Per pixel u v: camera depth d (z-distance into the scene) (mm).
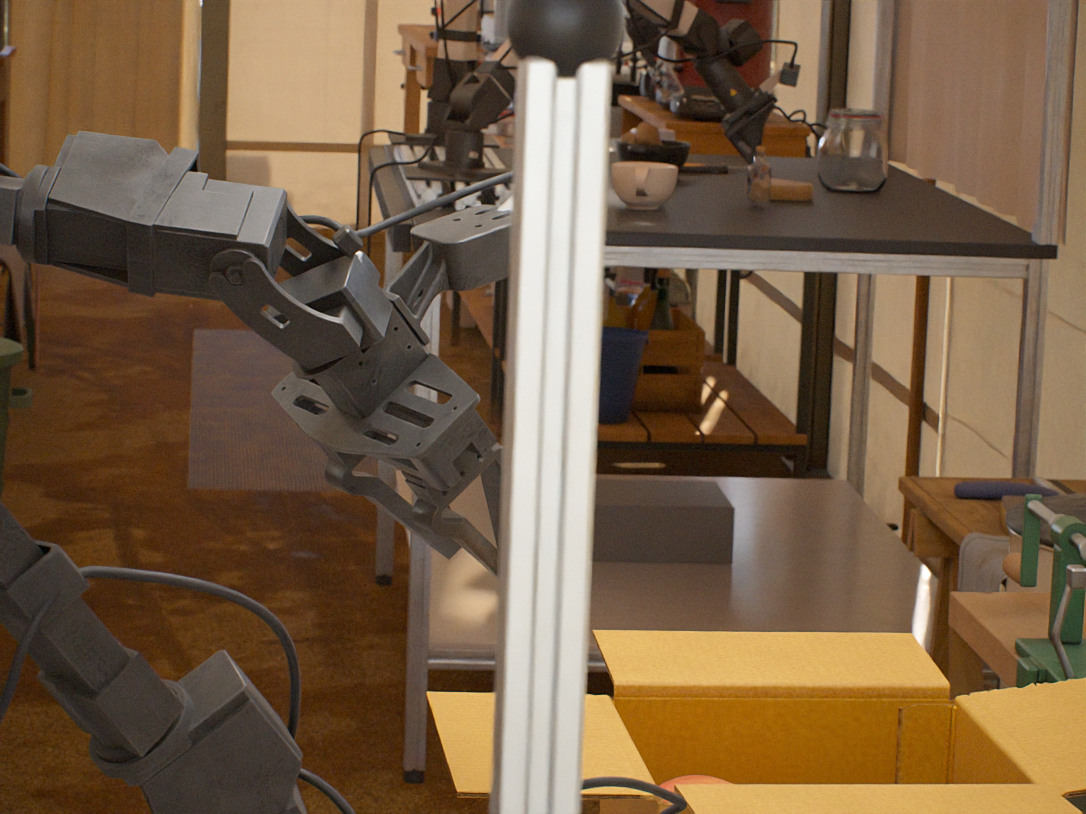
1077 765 1614
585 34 718
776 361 8504
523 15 720
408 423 1478
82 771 4946
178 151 1483
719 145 6895
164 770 1249
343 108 12509
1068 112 4902
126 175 1468
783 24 8509
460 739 1630
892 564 5623
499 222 1520
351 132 12529
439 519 1489
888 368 7120
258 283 1446
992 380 6123
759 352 8772
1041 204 4886
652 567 5522
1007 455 5994
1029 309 4920
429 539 1588
